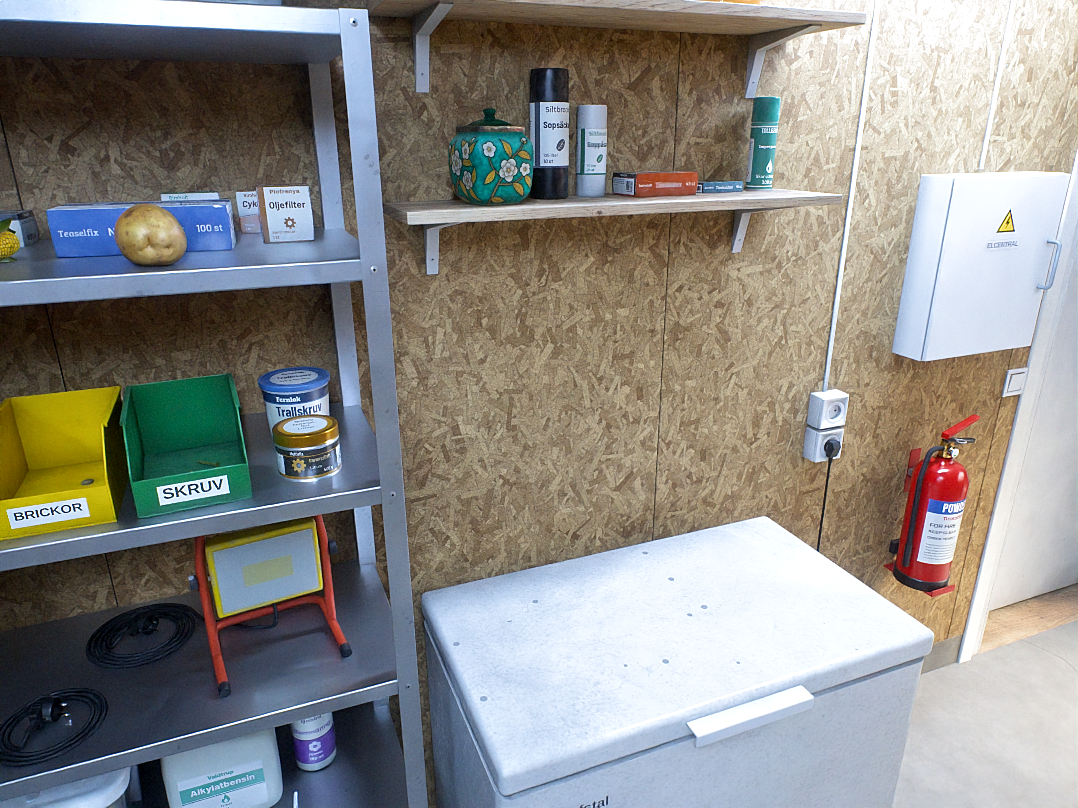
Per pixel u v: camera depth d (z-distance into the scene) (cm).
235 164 127.3
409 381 151.8
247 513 105.2
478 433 161.6
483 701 126.4
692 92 154.7
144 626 136.0
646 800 127.4
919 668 145.8
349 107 93.0
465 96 137.9
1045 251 195.5
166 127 121.8
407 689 125.2
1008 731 232.0
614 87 148.1
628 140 152.8
